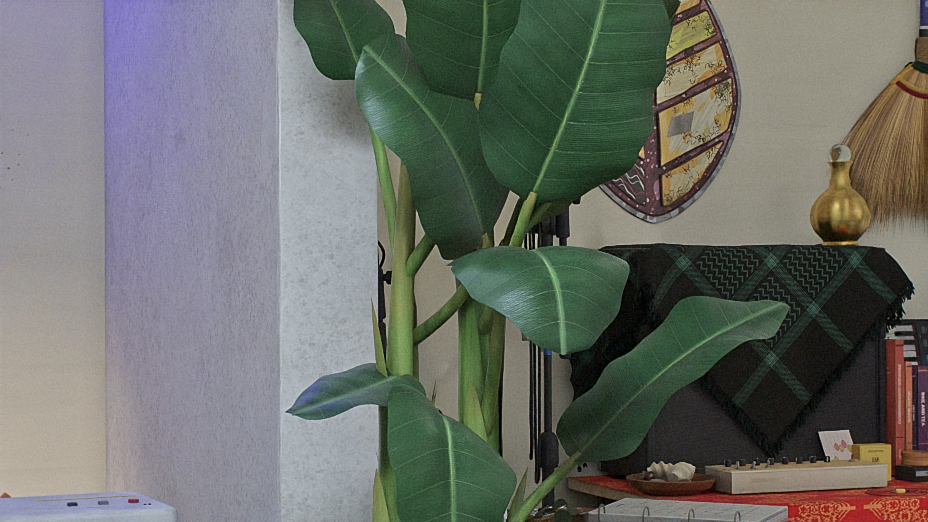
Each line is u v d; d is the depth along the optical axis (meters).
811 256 4.199
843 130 4.541
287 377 2.849
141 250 3.641
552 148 2.511
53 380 3.896
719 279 4.123
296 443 2.854
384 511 2.590
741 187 4.446
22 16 3.876
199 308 3.260
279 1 2.846
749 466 4.009
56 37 3.899
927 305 4.621
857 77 4.554
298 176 2.855
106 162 3.914
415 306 2.707
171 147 3.429
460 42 2.489
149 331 3.586
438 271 4.186
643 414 2.645
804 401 4.198
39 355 3.886
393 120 2.431
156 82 3.527
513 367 4.247
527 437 4.258
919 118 4.573
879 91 4.575
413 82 2.477
